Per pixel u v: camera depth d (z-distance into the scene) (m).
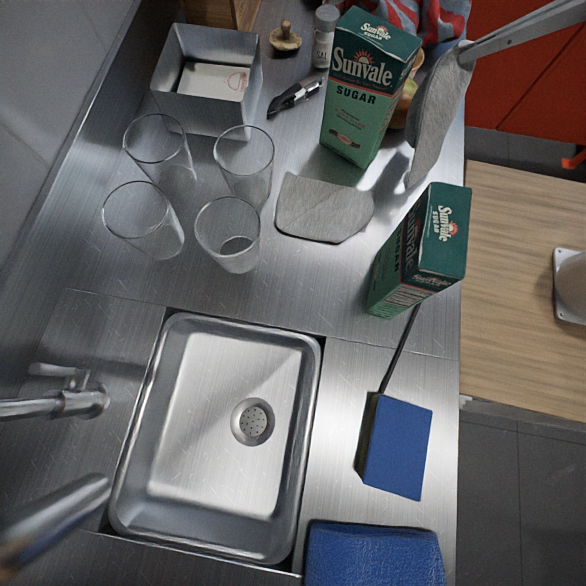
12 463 0.356
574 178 1.596
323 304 0.420
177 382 0.459
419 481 0.330
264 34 0.567
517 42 0.291
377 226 0.457
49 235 0.381
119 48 0.443
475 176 0.579
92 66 0.418
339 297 0.424
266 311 0.416
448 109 0.367
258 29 0.570
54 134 0.378
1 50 0.304
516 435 1.229
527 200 0.567
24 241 0.351
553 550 1.119
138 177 0.471
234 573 0.331
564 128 1.418
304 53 0.555
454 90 0.349
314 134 0.504
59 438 0.364
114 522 0.342
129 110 0.488
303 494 0.354
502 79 1.263
